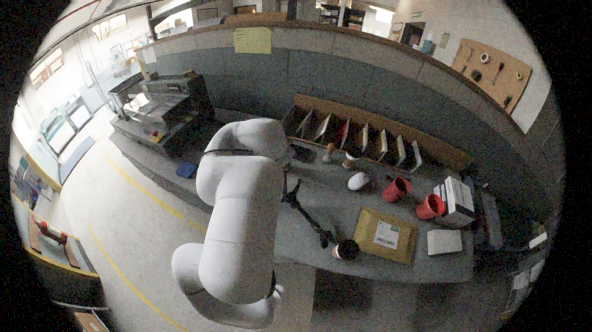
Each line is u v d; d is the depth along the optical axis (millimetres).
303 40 571
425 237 473
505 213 459
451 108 510
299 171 666
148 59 848
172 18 2861
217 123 948
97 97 2581
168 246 1051
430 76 464
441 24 978
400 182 569
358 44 506
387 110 697
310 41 566
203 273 113
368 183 640
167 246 1049
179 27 3174
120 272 751
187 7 710
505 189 541
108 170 1469
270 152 249
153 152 776
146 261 913
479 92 352
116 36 2019
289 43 601
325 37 531
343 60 591
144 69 954
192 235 1151
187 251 191
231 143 251
